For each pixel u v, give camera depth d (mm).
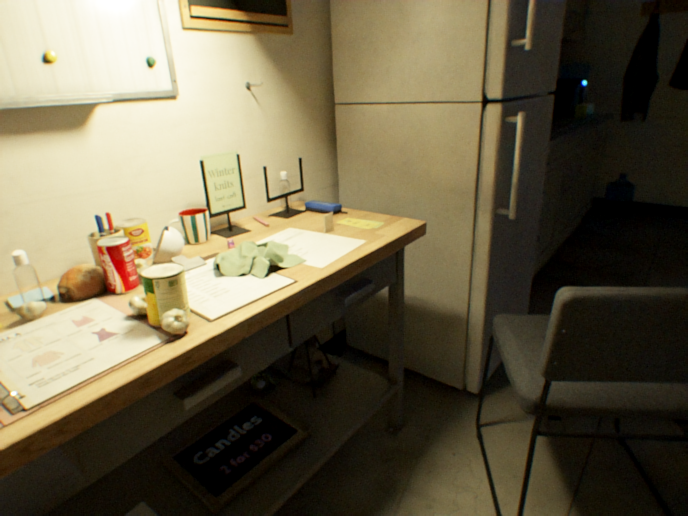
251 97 1438
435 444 1562
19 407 614
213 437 1327
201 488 1153
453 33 1353
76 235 1100
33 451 586
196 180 1338
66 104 1025
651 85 3564
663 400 1059
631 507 1297
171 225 1302
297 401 1481
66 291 939
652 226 3628
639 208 3976
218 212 1304
